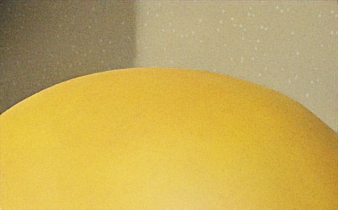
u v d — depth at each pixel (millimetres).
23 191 82
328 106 193
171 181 78
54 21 216
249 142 83
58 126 87
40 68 223
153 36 206
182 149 81
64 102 91
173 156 80
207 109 87
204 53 201
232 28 196
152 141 82
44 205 80
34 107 93
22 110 94
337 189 84
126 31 208
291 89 195
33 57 223
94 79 96
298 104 98
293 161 83
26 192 82
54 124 87
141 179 79
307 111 97
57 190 80
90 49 215
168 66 207
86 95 91
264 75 197
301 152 85
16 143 88
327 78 191
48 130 87
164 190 77
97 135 84
